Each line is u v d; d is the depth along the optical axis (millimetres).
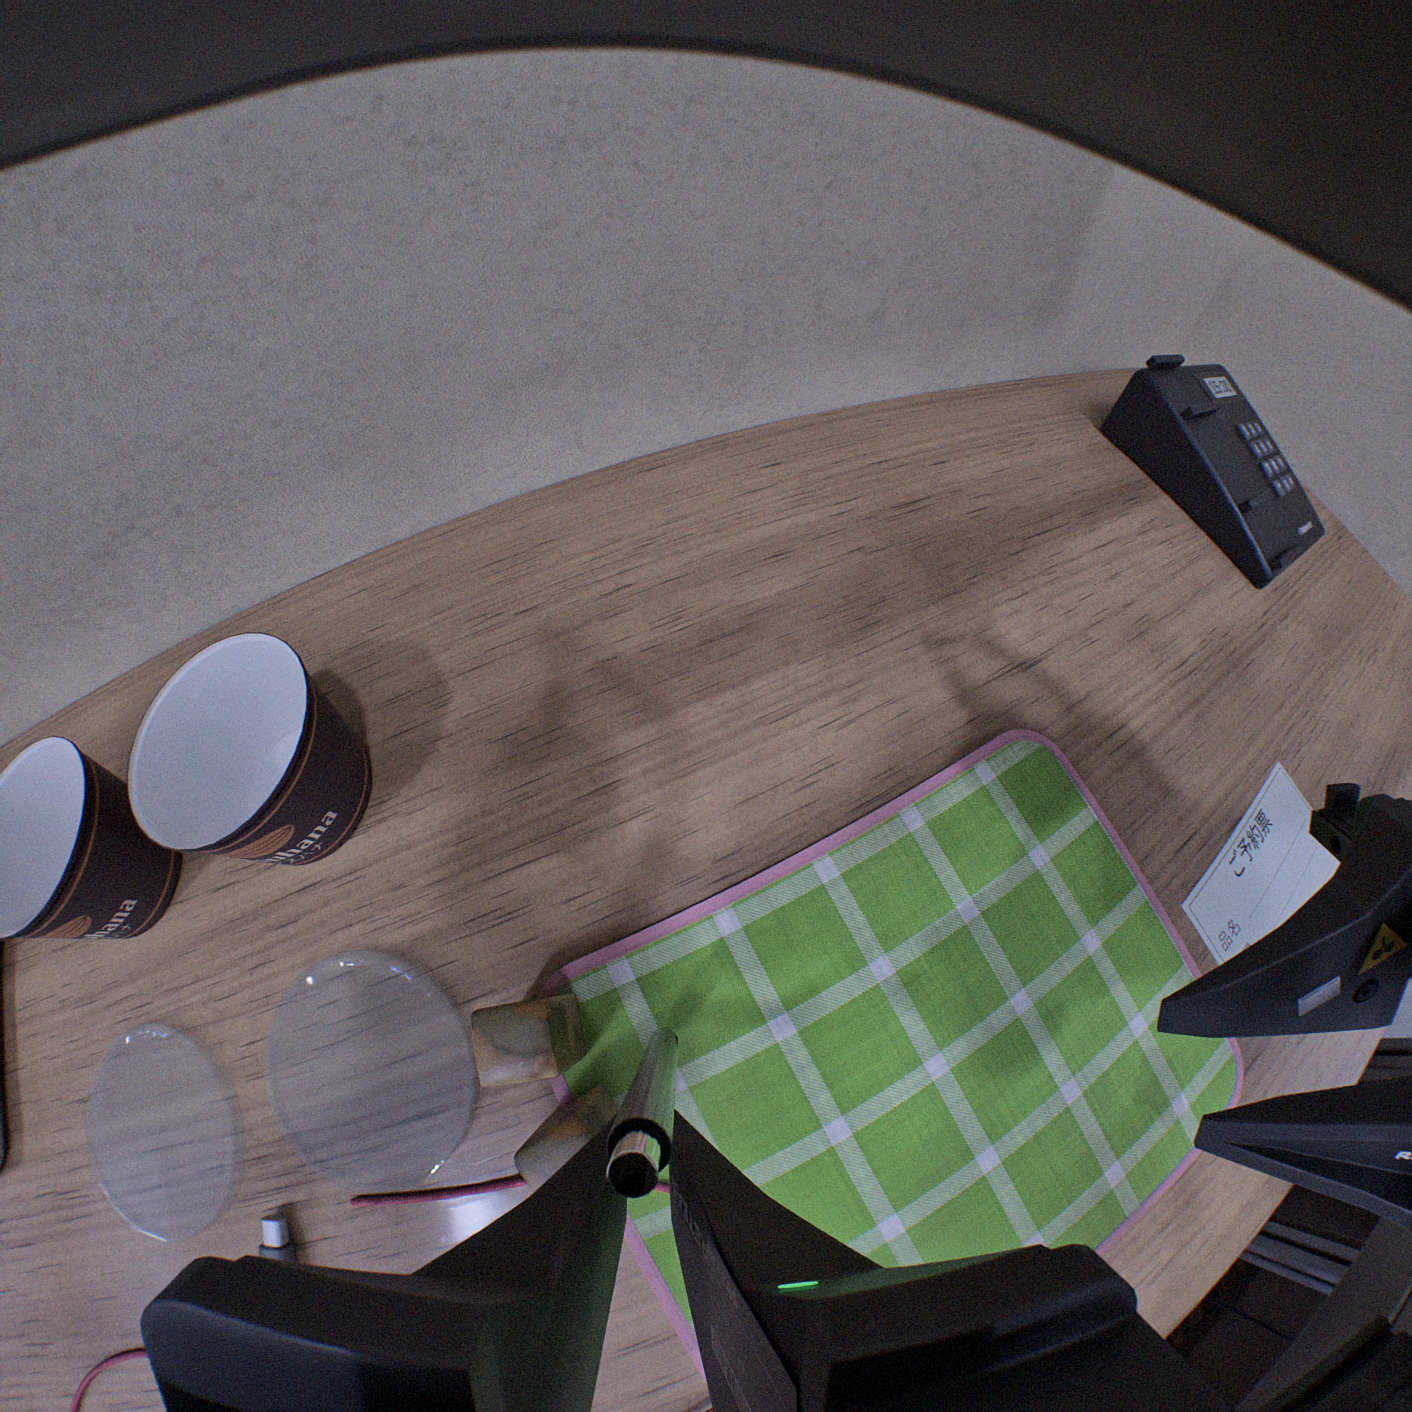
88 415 152
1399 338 256
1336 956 75
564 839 221
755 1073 175
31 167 78
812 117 189
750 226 234
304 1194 144
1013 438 370
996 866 212
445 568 292
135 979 176
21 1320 86
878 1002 187
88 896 147
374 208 158
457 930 201
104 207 102
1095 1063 170
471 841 219
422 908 205
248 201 131
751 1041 181
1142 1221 137
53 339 122
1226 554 324
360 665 260
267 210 137
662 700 253
